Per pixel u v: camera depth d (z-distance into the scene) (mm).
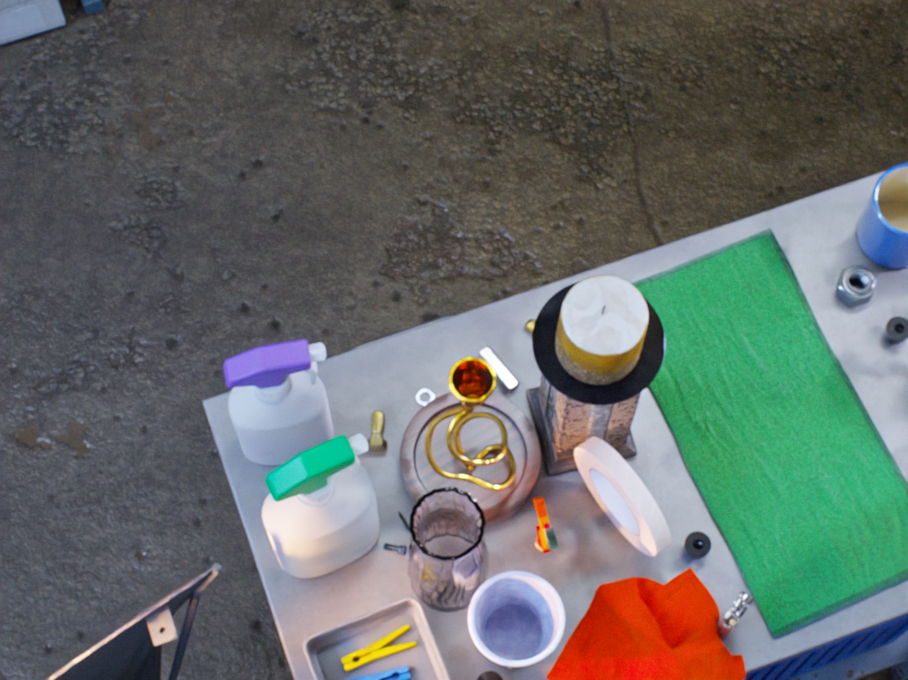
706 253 1976
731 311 1955
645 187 2940
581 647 1836
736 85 3001
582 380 1677
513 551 1874
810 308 1957
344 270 2892
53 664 2684
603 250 2903
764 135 2970
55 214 2922
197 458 2789
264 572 1866
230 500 2767
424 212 2924
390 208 2927
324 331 2857
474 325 1955
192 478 2778
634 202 2931
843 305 1963
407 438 1887
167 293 2878
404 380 1934
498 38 3028
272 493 1632
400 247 2905
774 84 3002
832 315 1960
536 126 2975
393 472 1901
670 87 2999
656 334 1690
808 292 1968
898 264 1961
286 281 2884
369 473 1901
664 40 3028
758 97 2993
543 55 3018
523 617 1844
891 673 2673
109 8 3045
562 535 1879
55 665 2684
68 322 2861
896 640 2485
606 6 3048
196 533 2750
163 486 2774
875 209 1900
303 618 1850
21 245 2904
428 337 1950
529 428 1891
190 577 2728
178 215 2922
